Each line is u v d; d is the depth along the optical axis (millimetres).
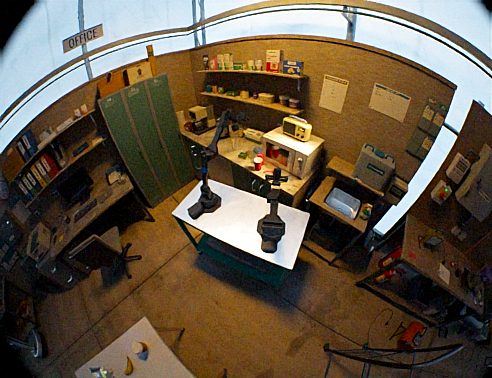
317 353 1051
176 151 2192
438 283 670
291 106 1316
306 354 1058
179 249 1871
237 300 1491
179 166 2366
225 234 1116
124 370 398
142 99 1414
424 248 904
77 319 843
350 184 1505
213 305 1436
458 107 558
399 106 801
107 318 1056
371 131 1080
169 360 565
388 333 1029
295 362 1006
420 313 960
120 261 1545
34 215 780
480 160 411
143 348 536
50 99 698
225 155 1663
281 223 774
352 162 1363
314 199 1388
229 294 1533
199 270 1704
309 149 1266
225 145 1804
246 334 1236
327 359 985
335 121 1257
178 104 2208
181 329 1148
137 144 1652
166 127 1873
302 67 1054
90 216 1266
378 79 800
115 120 1274
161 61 1580
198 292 1523
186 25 1664
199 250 1756
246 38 1208
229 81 1738
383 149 1083
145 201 2403
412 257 873
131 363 456
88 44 744
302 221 1193
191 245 1922
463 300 440
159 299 1402
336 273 1666
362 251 1427
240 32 1529
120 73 1041
